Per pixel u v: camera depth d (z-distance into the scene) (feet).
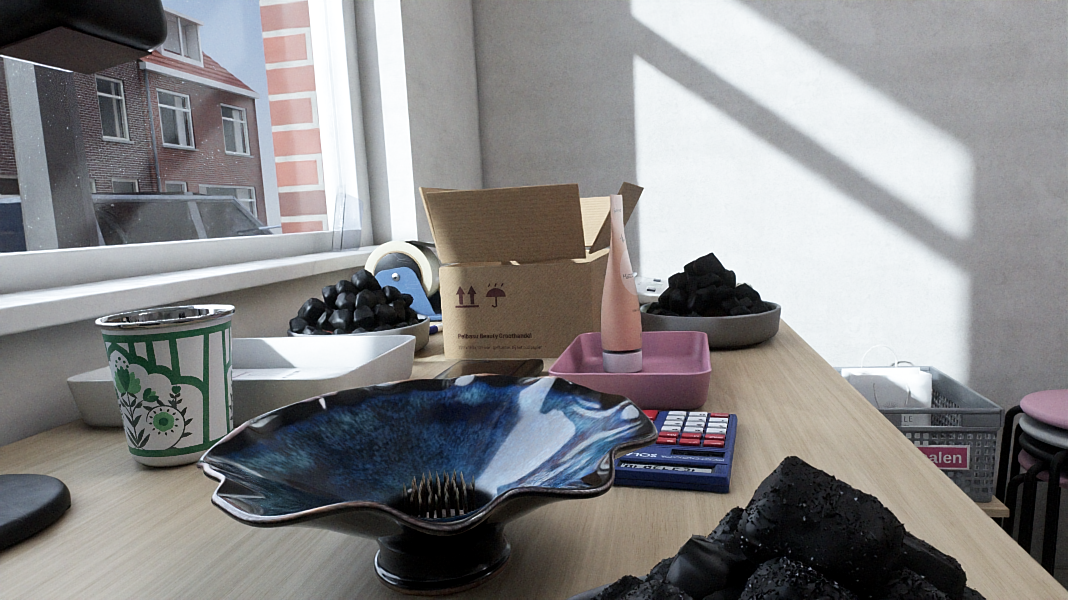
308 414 1.089
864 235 5.770
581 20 5.954
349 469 1.020
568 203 2.141
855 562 0.394
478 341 2.350
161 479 1.357
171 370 1.370
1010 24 5.371
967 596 0.481
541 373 2.088
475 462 1.073
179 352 1.372
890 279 5.779
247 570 0.977
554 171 6.171
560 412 1.097
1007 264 5.602
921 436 4.558
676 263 6.084
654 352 2.137
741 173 5.883
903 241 5.721
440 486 0.964
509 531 1.055
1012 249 5.580
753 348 2.286
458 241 2.286
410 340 2.029
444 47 5.291
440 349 2.557
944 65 5.492
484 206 2.203
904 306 5.788
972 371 5.759
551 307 2.274
